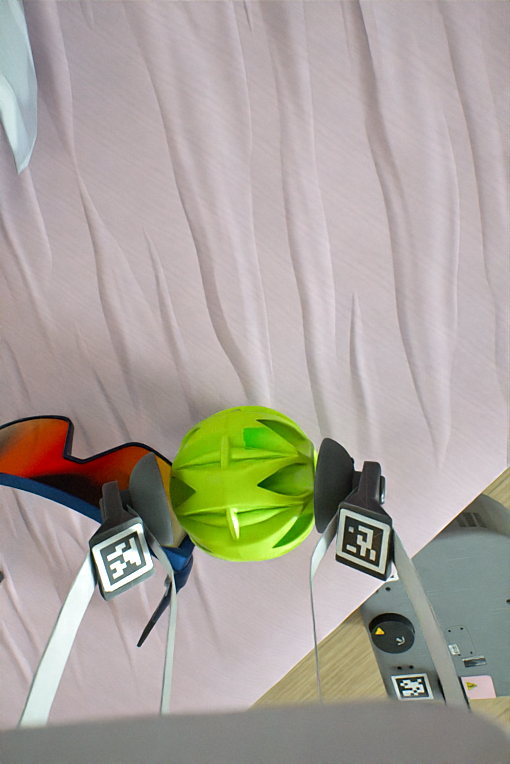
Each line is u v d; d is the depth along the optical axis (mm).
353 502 154
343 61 189
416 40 183
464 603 713
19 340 256
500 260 201
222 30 193
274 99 197
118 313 241
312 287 218
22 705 351
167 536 175
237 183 210
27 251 239
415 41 183
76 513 288
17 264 242
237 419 194
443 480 240
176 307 233
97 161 220
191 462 195
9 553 307
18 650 336
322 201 206
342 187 203
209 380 241
